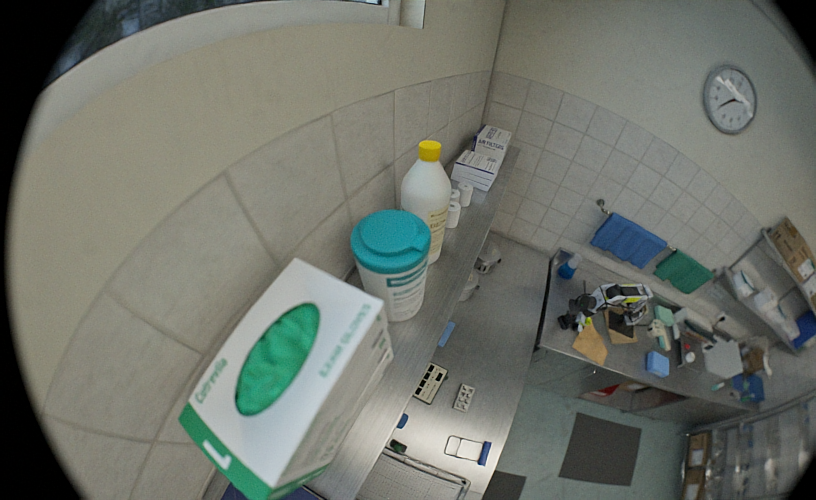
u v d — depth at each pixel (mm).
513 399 863
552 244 1360
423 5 264
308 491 206
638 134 702
